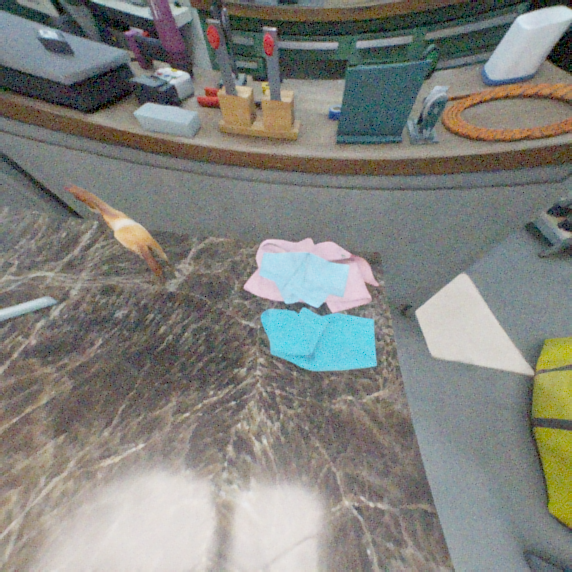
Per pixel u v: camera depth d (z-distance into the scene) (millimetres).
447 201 681
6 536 297
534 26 740
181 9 2091
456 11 1601
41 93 676
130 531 287
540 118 650
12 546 293
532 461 948
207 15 1731
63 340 421
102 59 719
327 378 372
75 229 597
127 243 411
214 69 1897
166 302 467
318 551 273
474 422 1001
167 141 656
